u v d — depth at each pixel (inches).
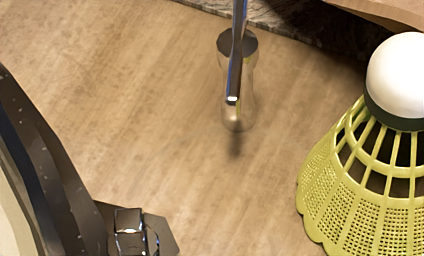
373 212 13.89
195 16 17.11
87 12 17.21
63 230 7.44
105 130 15.90
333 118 15.92
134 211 8.16
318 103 16.08
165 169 15.49
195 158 15.58
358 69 16.42
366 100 13.23
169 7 17.23
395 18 13.62
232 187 15.29
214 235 14.86
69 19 17.14
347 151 15.58
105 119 16.02
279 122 15.90
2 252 7.87
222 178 15.38
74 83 16.41
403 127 13.01
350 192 13.97
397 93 12.66
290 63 16.52
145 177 15.42
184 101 16.17
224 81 15.16
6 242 7.91
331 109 16.01
